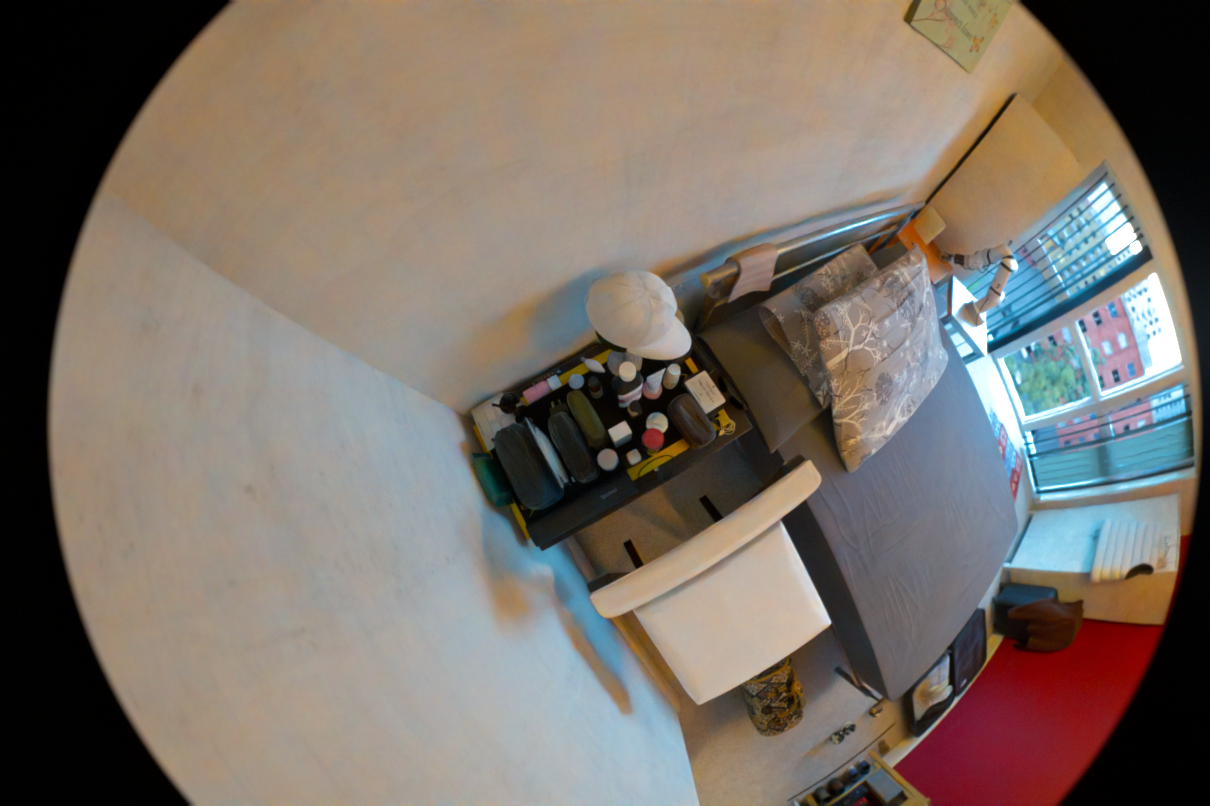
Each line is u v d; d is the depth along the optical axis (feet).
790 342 3.042
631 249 2.273
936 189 3.457
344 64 0.314
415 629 1.054
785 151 1.778
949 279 3.945
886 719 3.747
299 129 0.403
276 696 0.301
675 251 2.573
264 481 0.662
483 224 1.403
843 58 0.876
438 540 1.654
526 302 2.221
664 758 2.184
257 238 0.594
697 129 1.381
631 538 4.823
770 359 3.197
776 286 4.740
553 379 3.077
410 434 1.949
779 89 1.164
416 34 0.374
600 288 2.062
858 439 3.112
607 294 2.006
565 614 2.785
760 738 3.942
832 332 2.626
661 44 0.783
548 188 1.406
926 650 2.691
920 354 2.996
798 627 2.271
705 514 4.885
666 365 3.219
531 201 1.433
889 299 2.722
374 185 0.841
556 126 1.068
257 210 0.508
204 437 0.431
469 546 1.962
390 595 1.042
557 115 1.012
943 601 2.845
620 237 2.082
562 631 2.473
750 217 2.538
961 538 3.028
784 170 2.011
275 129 0.324
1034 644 2.101
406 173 0.894
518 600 2.140
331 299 1.151
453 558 1.697
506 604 1.946
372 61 0.375
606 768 1.406
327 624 0.651
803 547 3.753
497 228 1.481
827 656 4.279
